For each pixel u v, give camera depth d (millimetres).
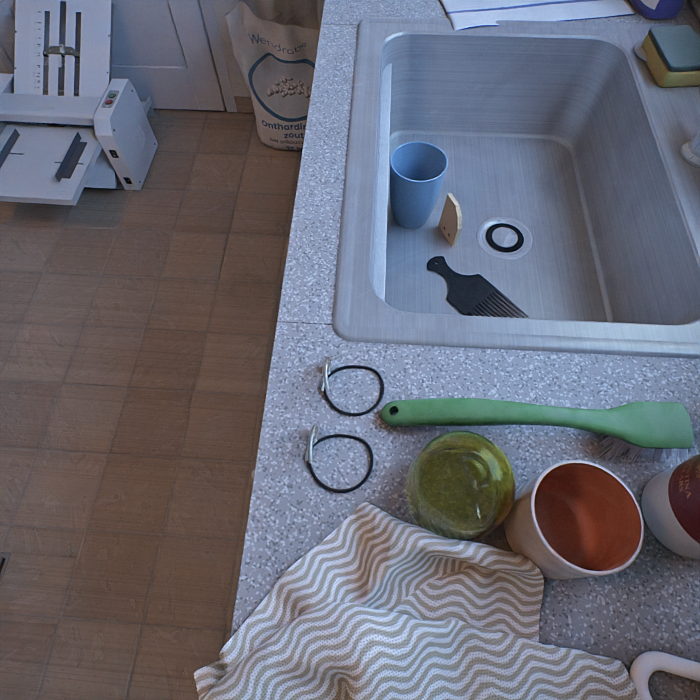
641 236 662
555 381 486
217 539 1267
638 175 680
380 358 500
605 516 398
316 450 456
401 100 859
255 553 415
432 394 481
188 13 1708
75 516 1297
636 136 692
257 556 414
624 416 425
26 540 1270
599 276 752
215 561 1242
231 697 347
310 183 617
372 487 440
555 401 477
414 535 385
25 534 1277
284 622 389
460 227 743
